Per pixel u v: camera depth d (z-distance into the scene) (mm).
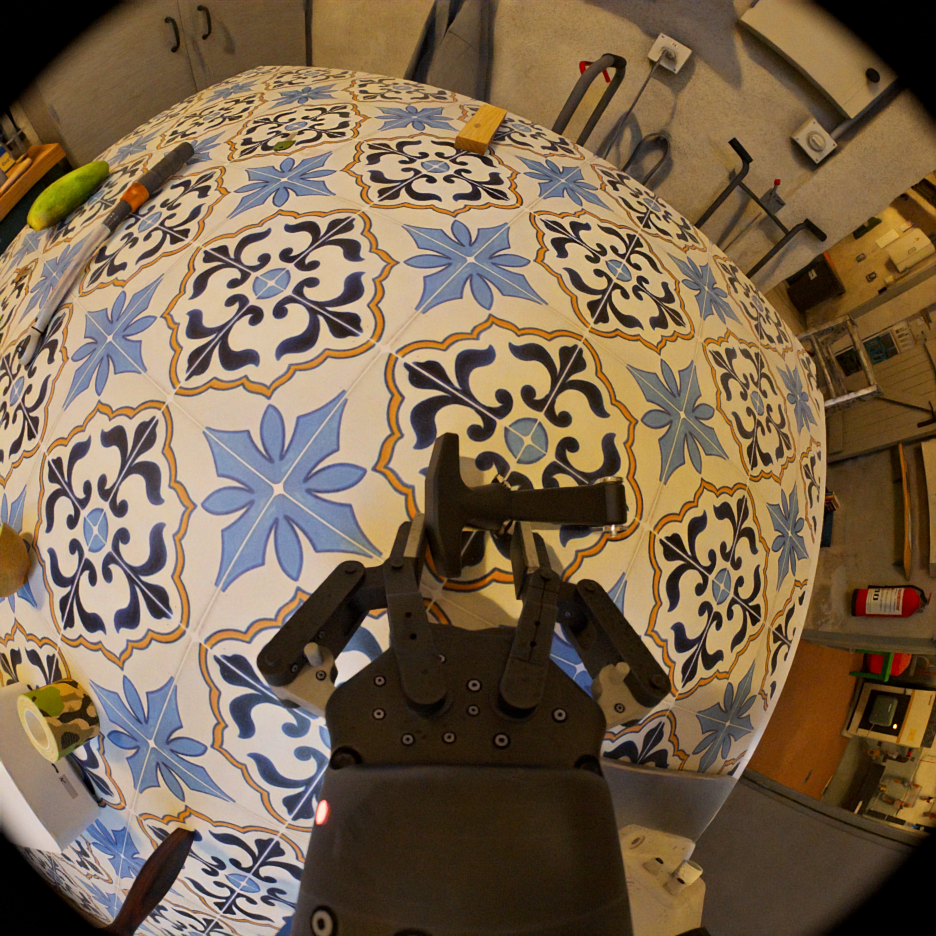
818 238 401
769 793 739
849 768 1192
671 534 220
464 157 261
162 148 191
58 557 118
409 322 206
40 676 87
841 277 1720
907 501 777
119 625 127
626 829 149
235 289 184
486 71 518
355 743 65
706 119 388
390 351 199
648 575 209
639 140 549
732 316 305
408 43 460
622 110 491
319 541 170
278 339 185
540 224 256
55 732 58
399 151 246
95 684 109
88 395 144
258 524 164
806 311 2233
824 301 1965
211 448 164
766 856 442
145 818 86
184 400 164
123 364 155
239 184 202
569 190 283
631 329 250
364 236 214
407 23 388
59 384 135
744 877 422
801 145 260
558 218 264
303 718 147
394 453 188
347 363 192
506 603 185
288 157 219
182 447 160
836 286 1624
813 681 1333
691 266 305
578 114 559
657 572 211
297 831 123
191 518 154
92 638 117
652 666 90
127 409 152
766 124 294
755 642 225
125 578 135
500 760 65
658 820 158
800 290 2015
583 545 202
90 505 134
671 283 283
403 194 231
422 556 153
